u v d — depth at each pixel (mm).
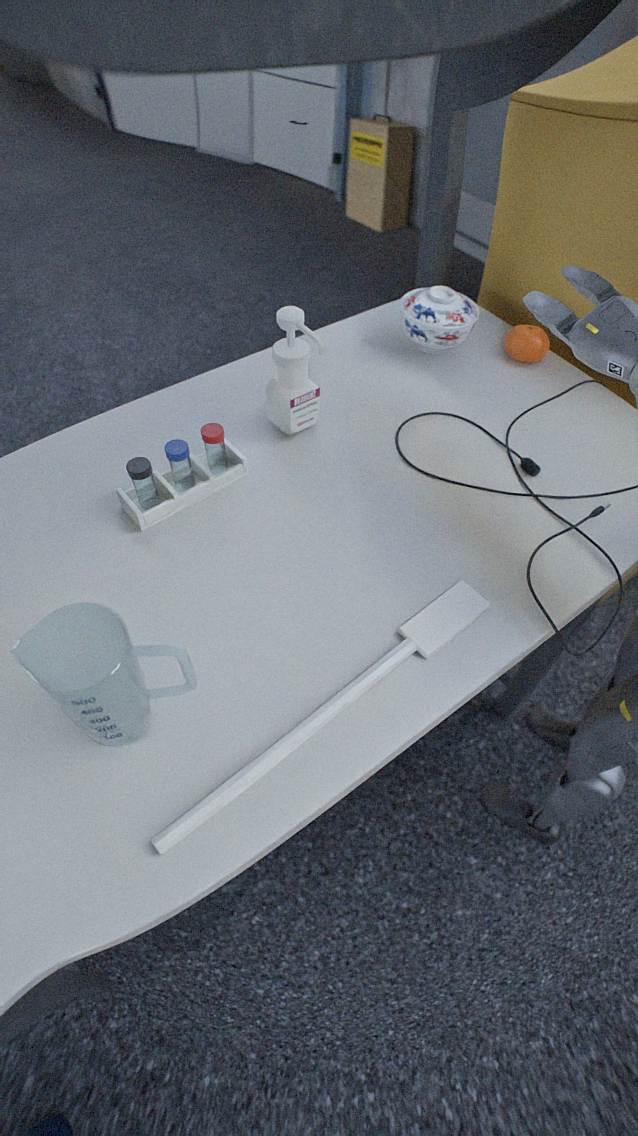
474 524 694
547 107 726
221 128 3893
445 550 669
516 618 617
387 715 548
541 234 904
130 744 524
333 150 3190
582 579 650
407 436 785
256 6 264
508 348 882
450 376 868
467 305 850
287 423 754
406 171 2861
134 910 439
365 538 677
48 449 751
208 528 679
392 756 539
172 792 500
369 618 611
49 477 721
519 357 878
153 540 666
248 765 503
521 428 802
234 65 270
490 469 751
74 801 491
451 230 894
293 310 664
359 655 585
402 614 615
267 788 505
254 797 500
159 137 4699
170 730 533
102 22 238
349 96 2720
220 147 4082
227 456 739
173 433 775
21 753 513
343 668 576
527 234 929
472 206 2927
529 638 602
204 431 673
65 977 829
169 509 678
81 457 743
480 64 625
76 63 238
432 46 329
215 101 3720
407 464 753
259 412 806
